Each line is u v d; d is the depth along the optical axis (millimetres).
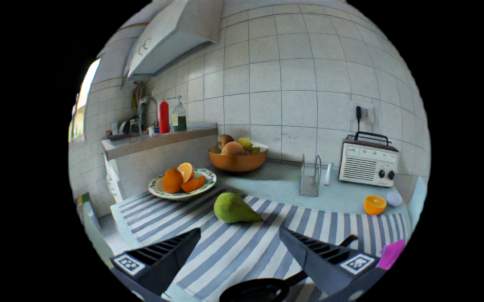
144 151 445
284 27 489
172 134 559
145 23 818
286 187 434
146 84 1181
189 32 481
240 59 644
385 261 68
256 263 178
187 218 285
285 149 647
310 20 408
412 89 172
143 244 176
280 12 457
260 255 195
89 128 733
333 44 412
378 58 297
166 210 303
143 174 446
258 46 582
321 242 88
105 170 1051
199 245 212
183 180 404
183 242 94
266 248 210
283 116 618
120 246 641
